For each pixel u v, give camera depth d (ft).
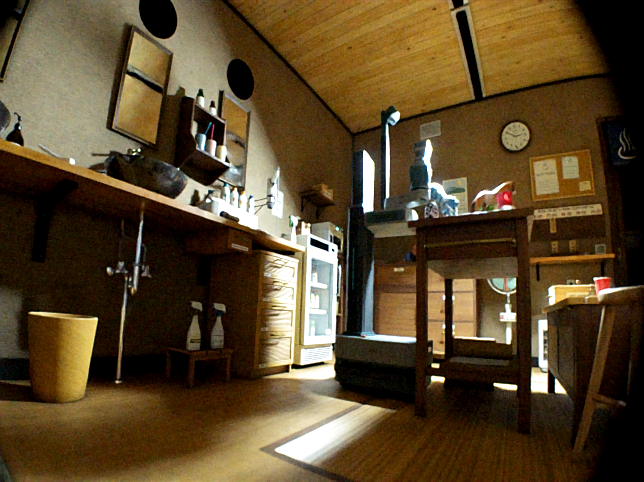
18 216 4.279
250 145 8.587
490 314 9.962
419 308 4.483
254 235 6.207
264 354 6.285
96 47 5.254
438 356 9.559
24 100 4.310
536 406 4.669
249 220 7.510
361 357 5.520
